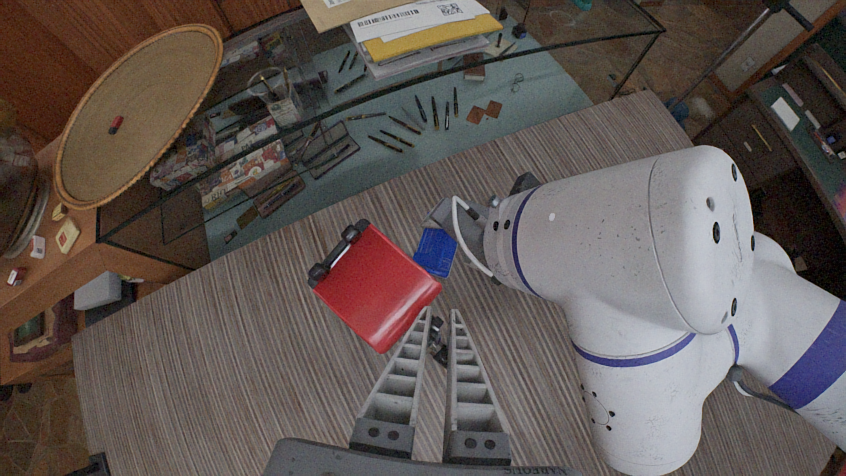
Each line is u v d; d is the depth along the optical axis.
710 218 0.089
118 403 0.441
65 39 0.755
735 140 1.005
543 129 0.655
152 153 0.402
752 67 1.505
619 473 0.413
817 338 0.110
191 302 0.527
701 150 0.102
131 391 0.454
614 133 0.659
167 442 0.425
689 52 2.024
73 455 0.959
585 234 0.148
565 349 0.502
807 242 1.012
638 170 0.129
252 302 0.531
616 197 0.133
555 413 0.464
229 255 0.561
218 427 0.446
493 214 0.253
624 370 0.148
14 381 0.617
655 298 0.111
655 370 0.137
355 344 0.510
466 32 0.423
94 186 0.381
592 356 0.166
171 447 0.422
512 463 0.435
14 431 0.944
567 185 0.182
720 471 0.388
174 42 0.493
